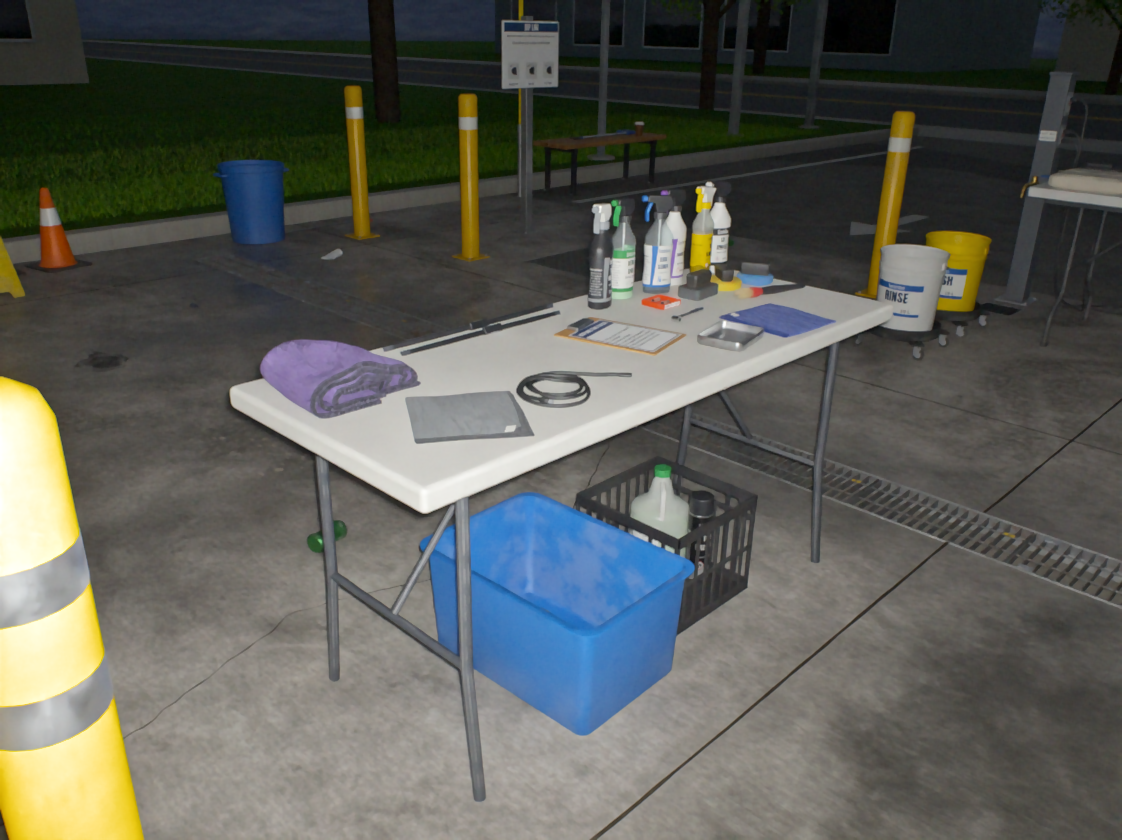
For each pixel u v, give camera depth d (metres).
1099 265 6.124
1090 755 1.936
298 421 1.612
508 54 6.165
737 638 2.287
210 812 1.754
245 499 2.909
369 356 1.670
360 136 6.269
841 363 4.210
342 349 1.712
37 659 0.806
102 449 3.230
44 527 0.781
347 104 6.185
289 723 1.981
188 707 2.022
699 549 2.252
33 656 0.803
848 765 1.896
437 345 1.991
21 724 0.821
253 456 3.199
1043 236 6.987
